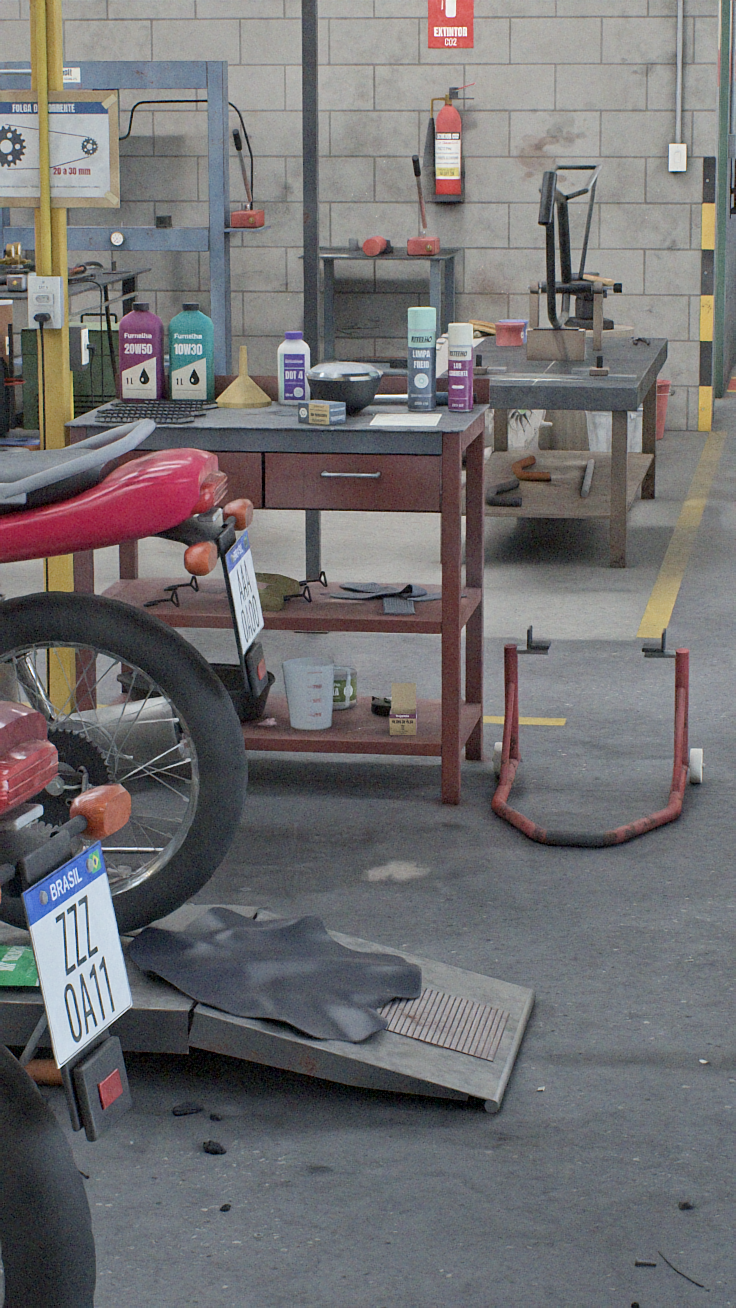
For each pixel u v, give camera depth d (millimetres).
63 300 6904
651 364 10488
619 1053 5148
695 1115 4848
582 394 9818
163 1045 4924
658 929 5871
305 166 8624
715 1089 4969
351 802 6869
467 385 6968
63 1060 2840
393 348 13621
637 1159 4657
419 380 6977
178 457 5033
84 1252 2956
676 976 5574
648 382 10341
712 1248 4311
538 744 7434
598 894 6115
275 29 13424
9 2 13584
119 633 5106
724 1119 4830
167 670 5111
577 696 7983
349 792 6962
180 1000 4955
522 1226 4394
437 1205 4475
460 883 6200
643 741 7462
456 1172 4606
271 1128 4797
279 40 13431
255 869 6311
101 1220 4423
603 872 6278
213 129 13232
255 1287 4181
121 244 13381
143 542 10501
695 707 7844
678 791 6793
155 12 13491
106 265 13750
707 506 11276
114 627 5106
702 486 11785
